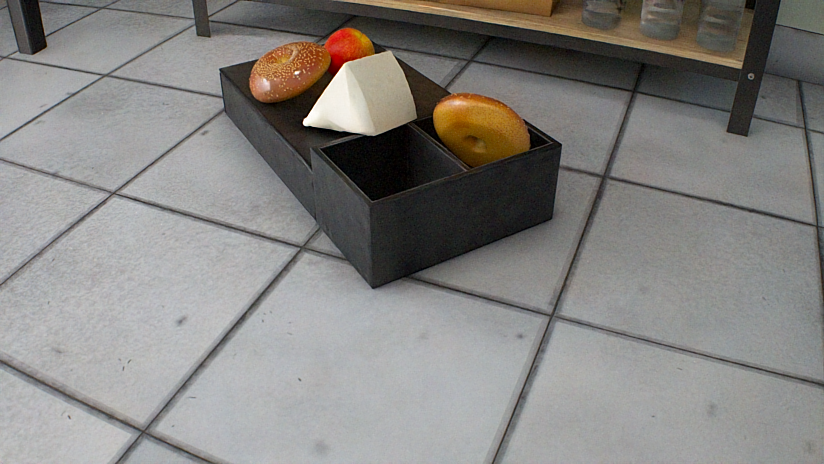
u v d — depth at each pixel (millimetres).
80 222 883
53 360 687
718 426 628
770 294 778
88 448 601
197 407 647
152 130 1082
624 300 773
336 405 654
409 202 748
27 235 859
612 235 870
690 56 1057
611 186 960
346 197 768
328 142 828
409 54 1320
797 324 737
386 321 746
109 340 714
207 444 612
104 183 959
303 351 709
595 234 871
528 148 814
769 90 1232
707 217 902
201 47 1356
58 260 819
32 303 756
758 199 938
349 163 852
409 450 613
